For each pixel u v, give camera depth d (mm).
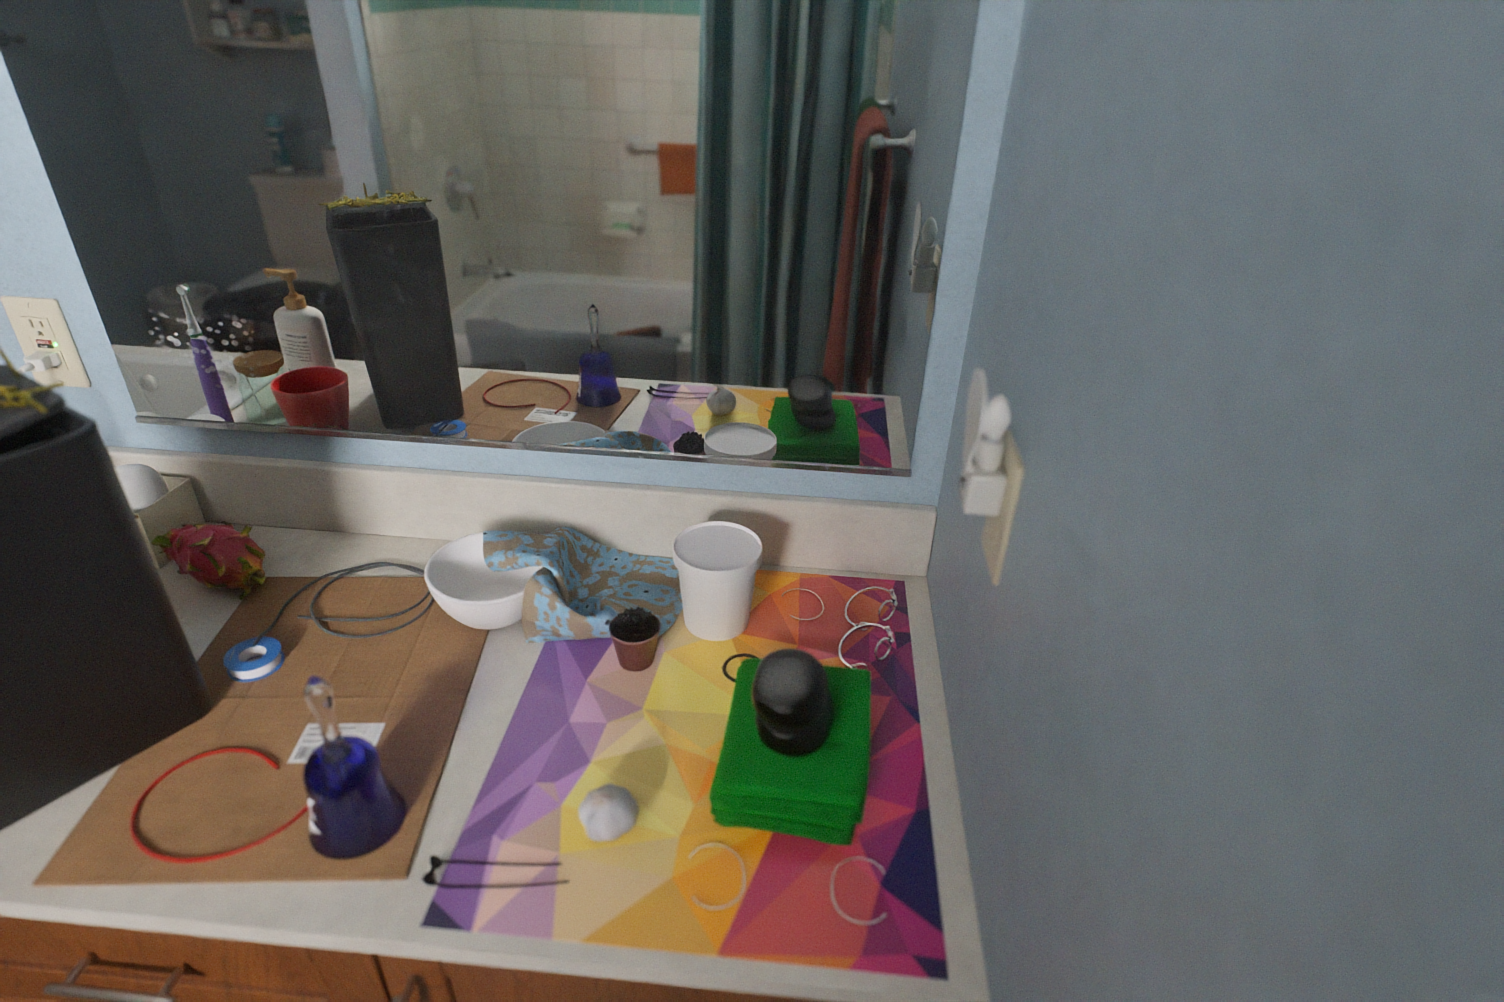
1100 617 480
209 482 1125
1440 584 230
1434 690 229
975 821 745
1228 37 377
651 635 928
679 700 907
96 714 772
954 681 883
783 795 752
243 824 756
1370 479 261
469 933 682
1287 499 305
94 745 780
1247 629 325
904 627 1021
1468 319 227
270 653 919
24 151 937
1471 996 210
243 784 792
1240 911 316
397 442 1091
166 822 755
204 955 760
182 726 842
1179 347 403
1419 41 254
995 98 832
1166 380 415
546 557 976
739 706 839
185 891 705
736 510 1079
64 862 719
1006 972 615
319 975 762
